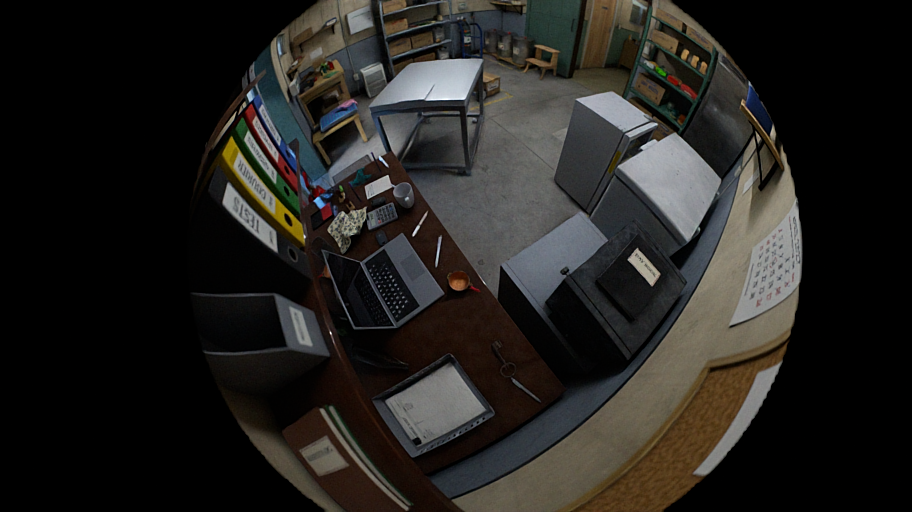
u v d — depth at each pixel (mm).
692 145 1697
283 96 1140
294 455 205
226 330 188
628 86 2061
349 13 1485
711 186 1064
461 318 855
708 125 1376
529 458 446
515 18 2866
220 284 191
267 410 235
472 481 446
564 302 749
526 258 990
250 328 243
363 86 2936
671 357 423
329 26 1433
